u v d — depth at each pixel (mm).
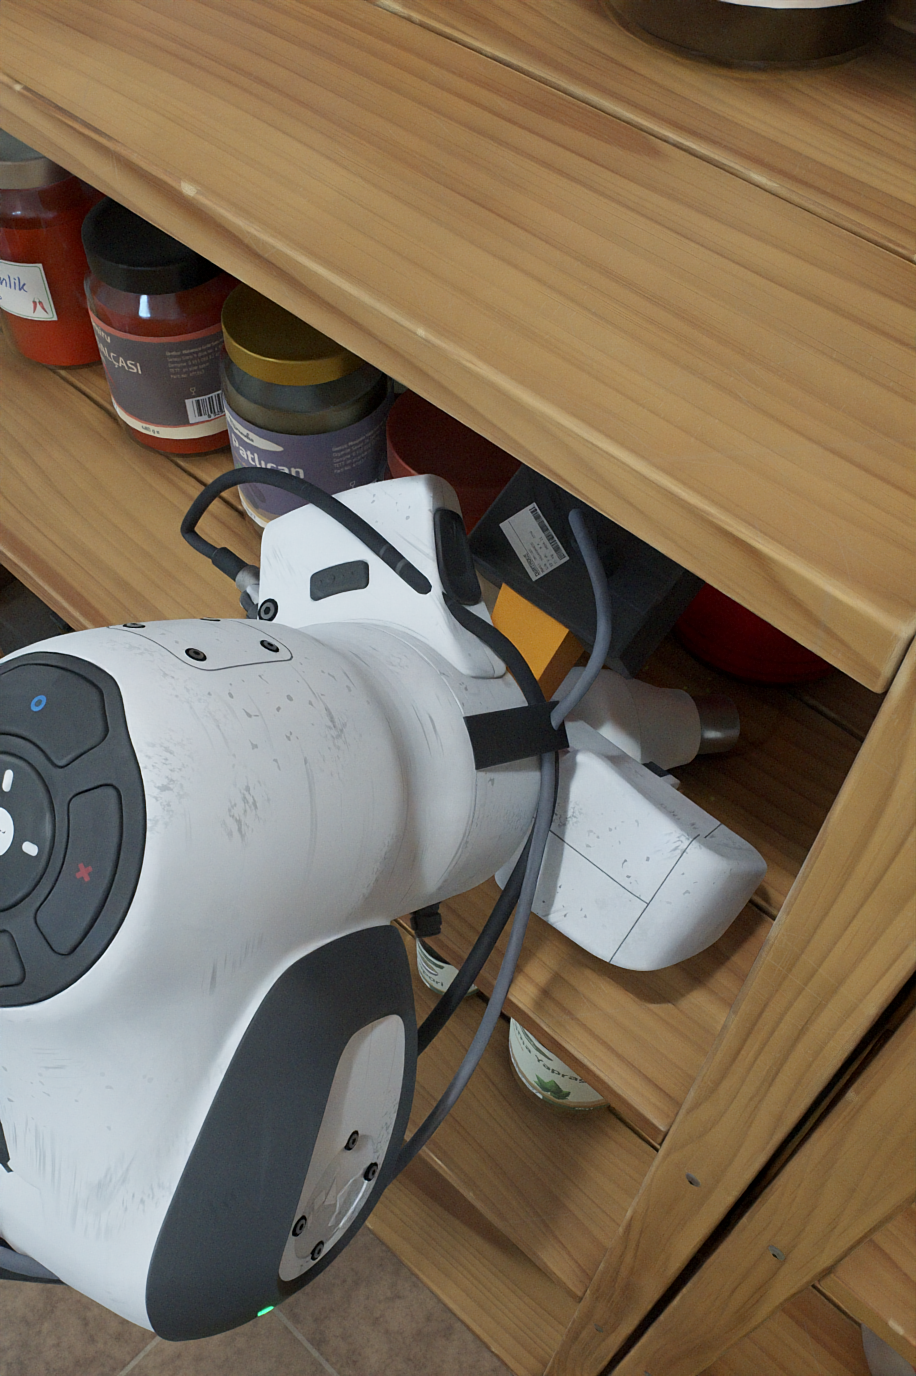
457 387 278
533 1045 740
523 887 377
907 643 229
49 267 660
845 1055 333
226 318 550
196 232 316
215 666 270
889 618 229
